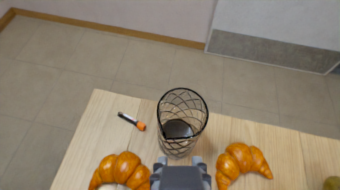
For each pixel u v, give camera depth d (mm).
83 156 441
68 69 1610
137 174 382
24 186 1169
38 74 1573
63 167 428
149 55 1723
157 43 1799
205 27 1586
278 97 1561
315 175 442
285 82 1638
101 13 1689
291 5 1253
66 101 1463
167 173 145
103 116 492
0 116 1382
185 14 1526
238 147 415
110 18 1714
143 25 1702
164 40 1785
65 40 1769
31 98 1463
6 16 1809
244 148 413
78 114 1415
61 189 406
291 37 1441
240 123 498
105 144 457
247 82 1622
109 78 1583
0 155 1251
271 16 1341
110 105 508
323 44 1434
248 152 411
